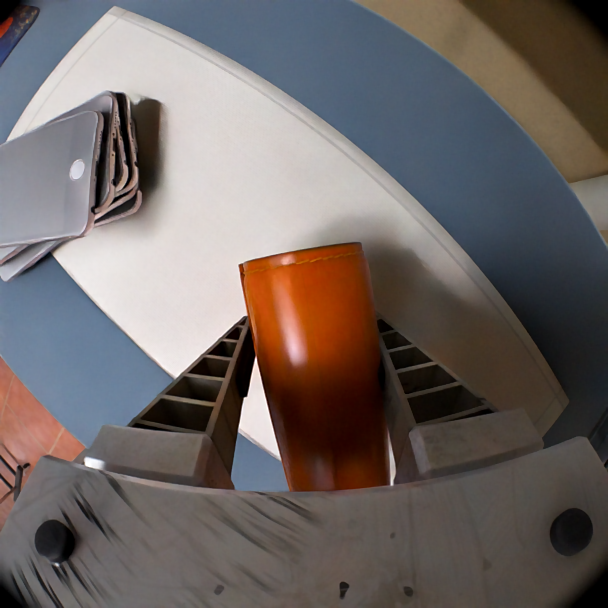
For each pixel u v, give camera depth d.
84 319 0.167
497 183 0.155
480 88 0.147
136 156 0.149
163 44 0.140
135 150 0.145
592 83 0.150
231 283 0.162
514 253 0.161
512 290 0.164
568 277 0.163
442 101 0.148
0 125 0.144
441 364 0.070
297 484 0.076
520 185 0.155
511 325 0.164
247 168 0.153
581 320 0.167
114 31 0.136
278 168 0.153
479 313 0.163
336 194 0.155
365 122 0.151
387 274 0.161
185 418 0.068
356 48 0.144
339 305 0.066
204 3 0.137
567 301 0.165
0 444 1.199
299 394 0.068
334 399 0.068
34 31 0.130
